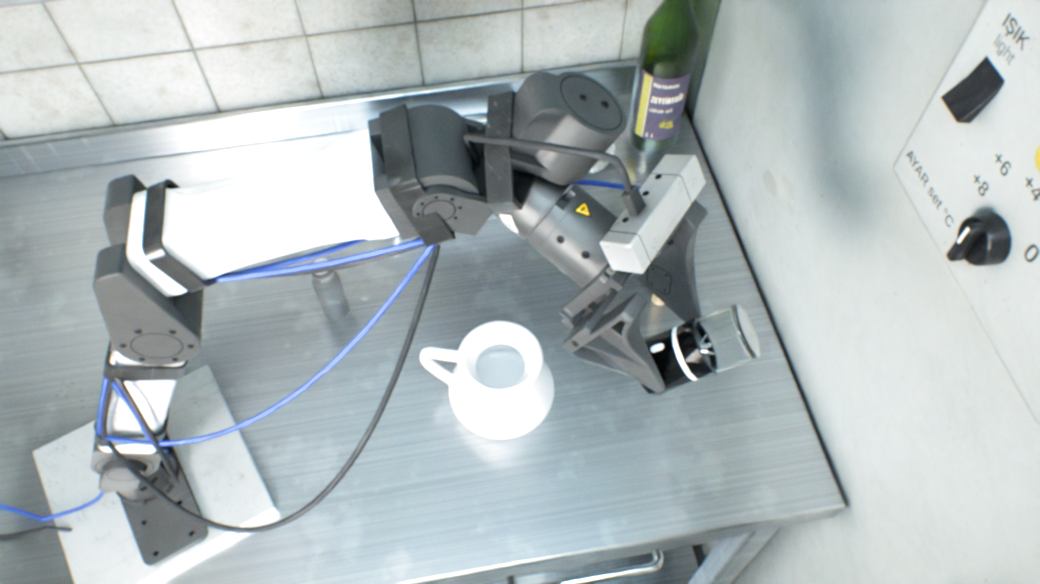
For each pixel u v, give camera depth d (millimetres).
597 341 612
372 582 877
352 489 933
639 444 958
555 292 1076
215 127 1187
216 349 1036
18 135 1161
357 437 968
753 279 1084
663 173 539
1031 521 624
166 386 716
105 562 878
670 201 524
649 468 942
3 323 1061
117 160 1207
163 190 574
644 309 1060
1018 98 476
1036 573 627
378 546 897
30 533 891
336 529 908
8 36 1029
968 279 546
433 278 1091
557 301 1068
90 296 1082
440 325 1051
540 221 594
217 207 558
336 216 556
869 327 820
